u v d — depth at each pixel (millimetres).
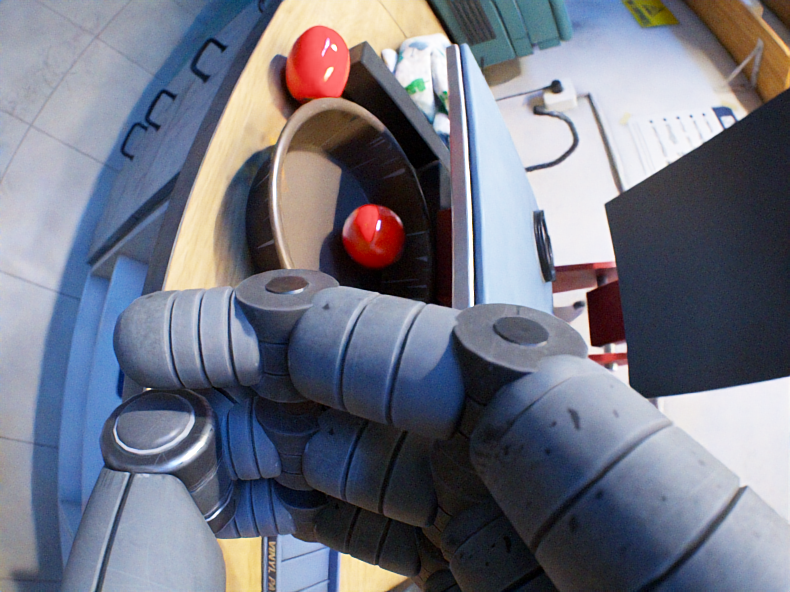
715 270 293
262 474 91
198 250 183
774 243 222
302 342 72
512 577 55
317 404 99
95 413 473
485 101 273
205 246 188
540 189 763
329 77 232
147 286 177
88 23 651
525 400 52
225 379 76
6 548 377
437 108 459
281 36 250
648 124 645
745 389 423
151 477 62
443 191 399
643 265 393
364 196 337
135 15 797
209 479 78
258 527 102
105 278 704
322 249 277
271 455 90
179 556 51
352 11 357
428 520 79
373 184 330
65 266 690
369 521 101
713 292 293
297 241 253
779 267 216
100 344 503
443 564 86
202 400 88
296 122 192
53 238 660
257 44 226
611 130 698
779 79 365
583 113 749
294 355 73
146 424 72
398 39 466
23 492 481
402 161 312
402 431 91
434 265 337
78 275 723
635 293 401
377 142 293
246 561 173
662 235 367
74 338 629
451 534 70
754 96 487
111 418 75
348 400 71
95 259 653
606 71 739
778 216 216
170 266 168
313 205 272
